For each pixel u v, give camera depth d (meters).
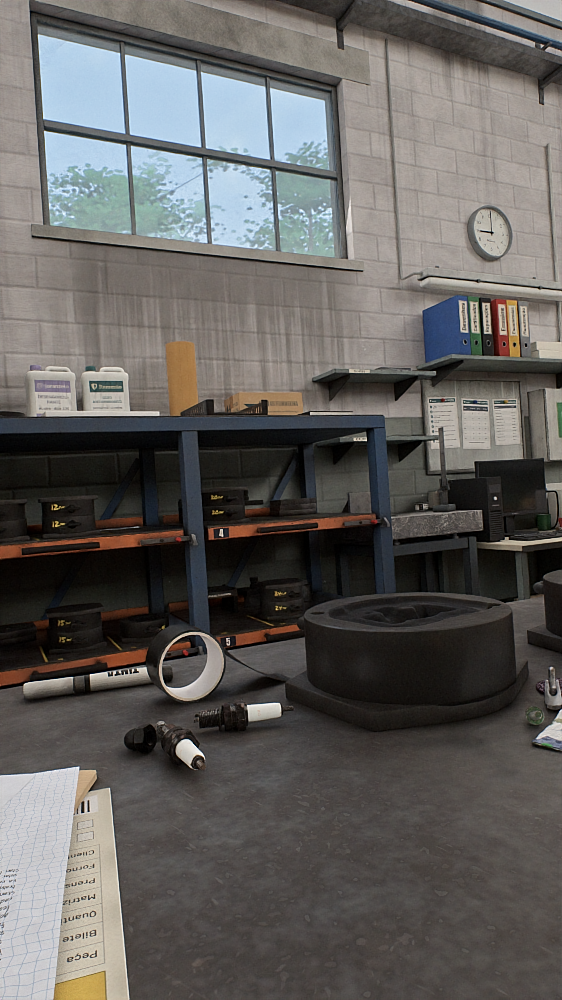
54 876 0.291
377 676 0.483
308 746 0.447
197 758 0.405
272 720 0.504
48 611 2.243
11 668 2.029
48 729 0.516
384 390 3.521
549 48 4.138
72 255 2.838
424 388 3.612
